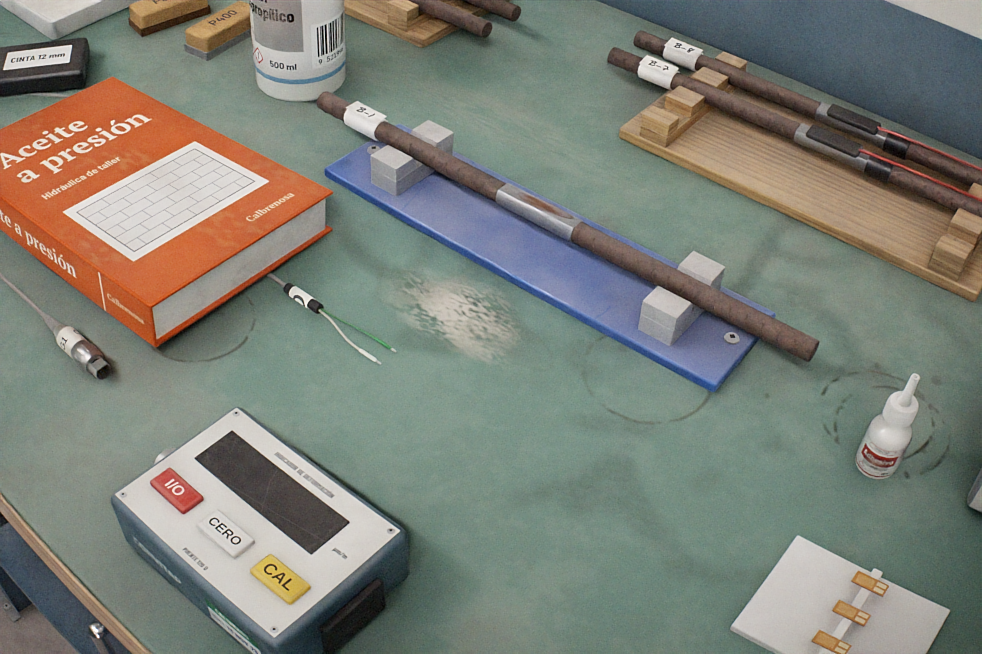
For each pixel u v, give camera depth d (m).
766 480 0.546
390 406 0.582
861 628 0.456
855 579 0.474
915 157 0.765
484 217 0.716
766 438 0.572
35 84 0.820
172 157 0.706
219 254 0.621
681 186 0.770
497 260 0.680
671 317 0.610
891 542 0.507
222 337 0.618
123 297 0.588
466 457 0.555
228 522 0.452
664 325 0.617
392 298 0.657
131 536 0.465
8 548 1.082
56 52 0.849
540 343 0.631
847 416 0.586
